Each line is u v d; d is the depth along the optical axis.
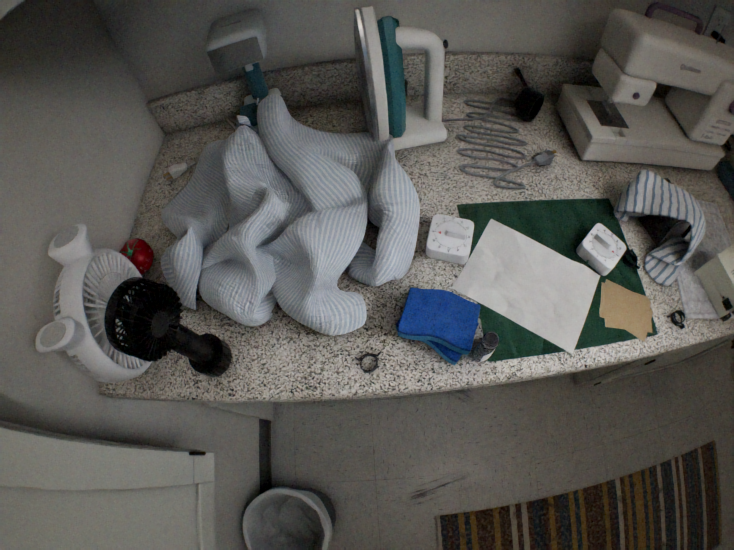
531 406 1.294
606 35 0.490
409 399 1.341
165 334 0.367
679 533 0.963
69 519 0.243
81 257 0.386
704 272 0.496
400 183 0.527
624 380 1.298
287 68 0.665
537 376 0.482
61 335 0.311
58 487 0.240
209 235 0.592
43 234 0.403
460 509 1.147
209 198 0.625
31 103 0.346
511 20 0.593
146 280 0.356
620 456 1.166
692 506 1.004
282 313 0.539
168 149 0.730
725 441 1.102
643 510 1.046
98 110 0.515
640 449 1.165
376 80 0.518
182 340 0.407
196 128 0.753
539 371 0.478
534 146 0.664
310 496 0.960
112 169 0.574
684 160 0.601
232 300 0.469
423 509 1.157
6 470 0.181
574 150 0.658
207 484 0.552
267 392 0.487
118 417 0.536
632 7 0.520
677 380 1.266
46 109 0.382
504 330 0.507
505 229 0.580
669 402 1.230
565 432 1.236
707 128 0.524
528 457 1.210
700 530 0.943
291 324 0.531
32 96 0.345
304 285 0.467
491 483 1.180
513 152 0.658
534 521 1.095
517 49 0.655
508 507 1.130
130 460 0.372
